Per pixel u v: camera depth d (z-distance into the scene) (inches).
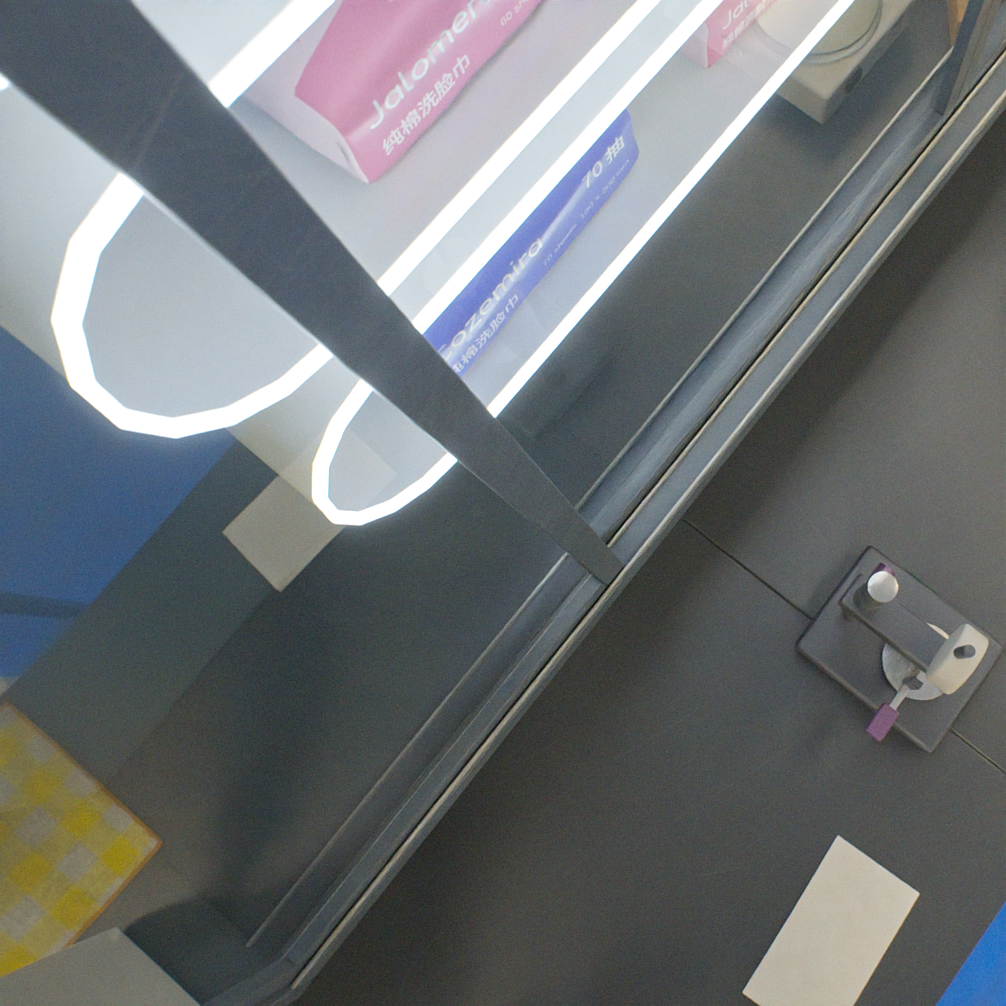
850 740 38.39
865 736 38.42
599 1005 36.18
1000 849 37.45
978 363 42.04
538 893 37.09
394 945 36.65
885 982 36.35
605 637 39.32
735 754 38.26
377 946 36.64
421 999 36.21
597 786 38.00
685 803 37.85
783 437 41.28
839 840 37.45
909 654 33.96
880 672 37.76
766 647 39.22
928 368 41.99
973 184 44.02
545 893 37.09
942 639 34.04
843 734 38.44
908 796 37.90
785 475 40.89
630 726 38.52
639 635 39.34
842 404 41.62
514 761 38.22
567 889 37.13
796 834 37.58
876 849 37.45
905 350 42.19
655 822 37.69
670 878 37.22
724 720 38.56
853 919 36.79
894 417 41.48
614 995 36.26
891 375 41.92
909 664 37.60
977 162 44.28
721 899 37.04
